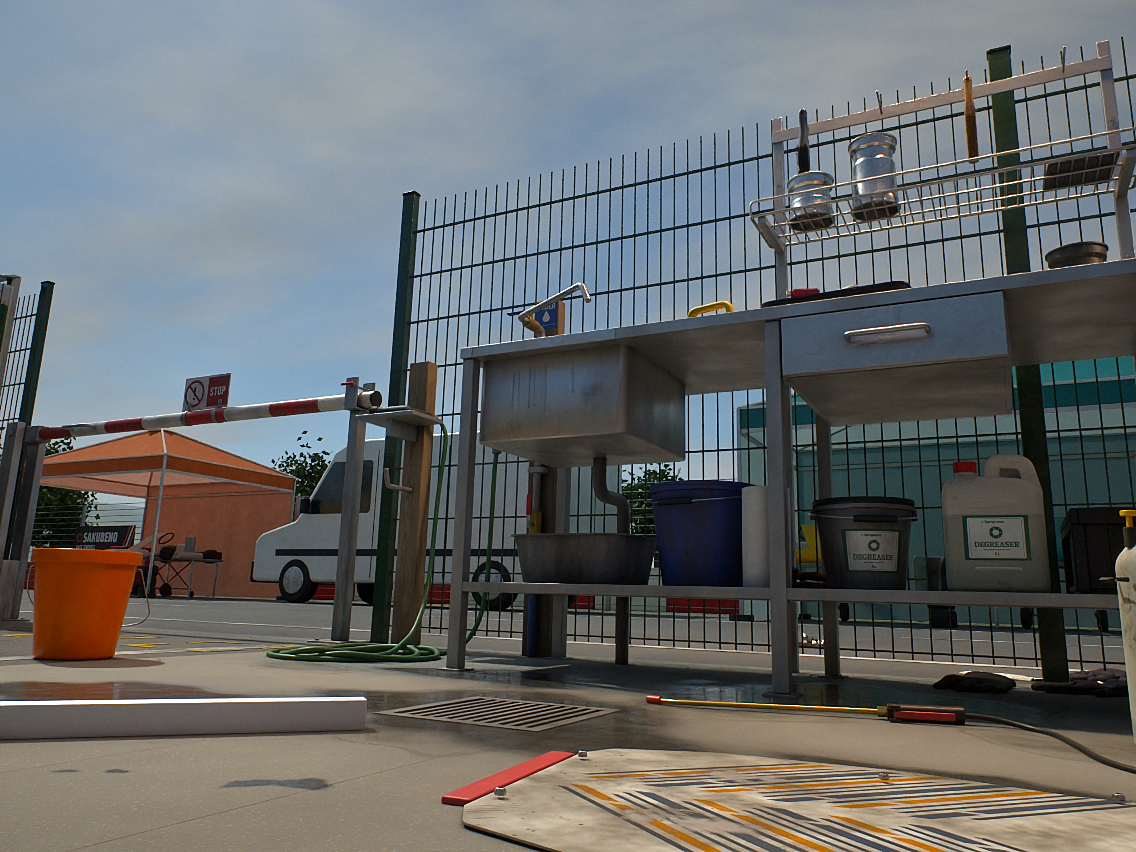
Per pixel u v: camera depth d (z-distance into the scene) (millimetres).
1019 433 2304
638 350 2195
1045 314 1843
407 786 836
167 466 14366
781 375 1905
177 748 999
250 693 1546
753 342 2100
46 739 1032
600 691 1751
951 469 11333
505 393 2284
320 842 642
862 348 1810
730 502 2035
